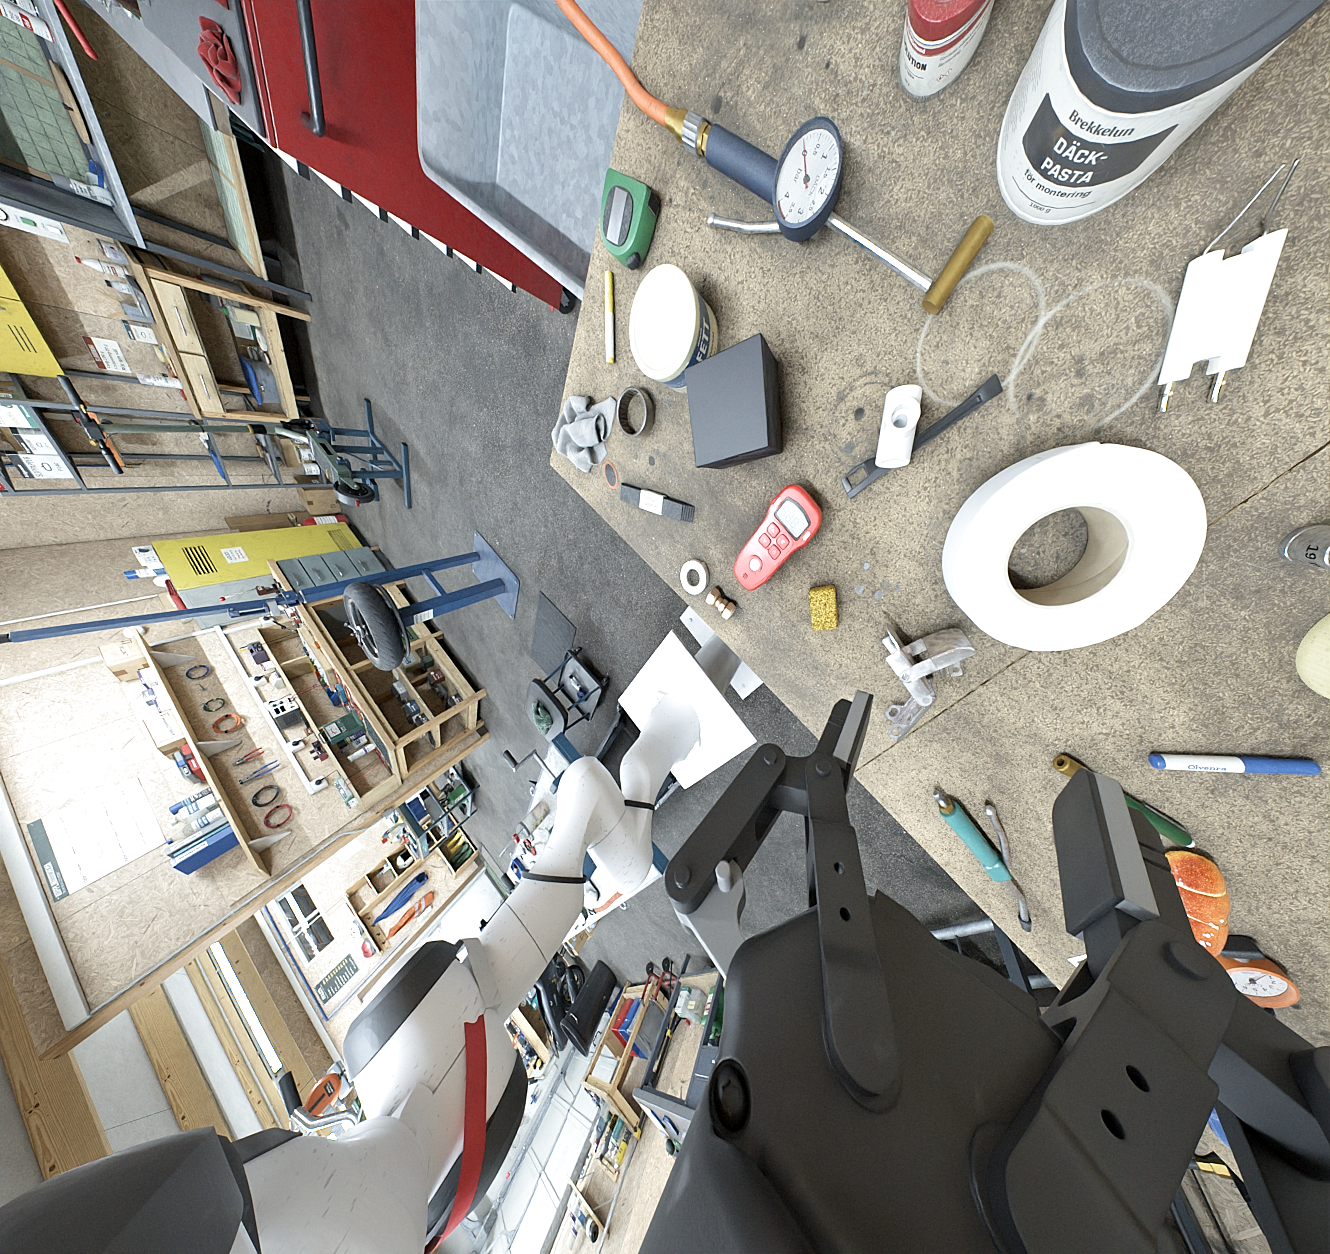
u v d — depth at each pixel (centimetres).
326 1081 292.4
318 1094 286.2
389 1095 26.0
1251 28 12.7
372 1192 16.2
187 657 246.8
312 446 221.7
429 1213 24.4
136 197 199.5
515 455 183.7
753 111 28.8
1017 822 37.0
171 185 206.6
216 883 194.6
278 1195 12.8
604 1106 273.1
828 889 7.3
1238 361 19.6
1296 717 23.6
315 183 199.4
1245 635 23.8
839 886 7.3
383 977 30.5
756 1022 6.3
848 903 7.0
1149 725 28.4
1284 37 12.6
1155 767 28.3
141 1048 206.5
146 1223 5.9
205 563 259.8
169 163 201.9
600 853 54.8
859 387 31.9
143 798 198.1
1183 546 21.2
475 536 232.5
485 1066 29.7
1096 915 6.9
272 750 245.1
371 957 456.4
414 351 201.7
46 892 162.0
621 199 34.0
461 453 210.4
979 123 22.6
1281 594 22.2
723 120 30.1
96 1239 5.4
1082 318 23.2
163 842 192.2
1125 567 23.0
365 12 58.0
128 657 218.7
